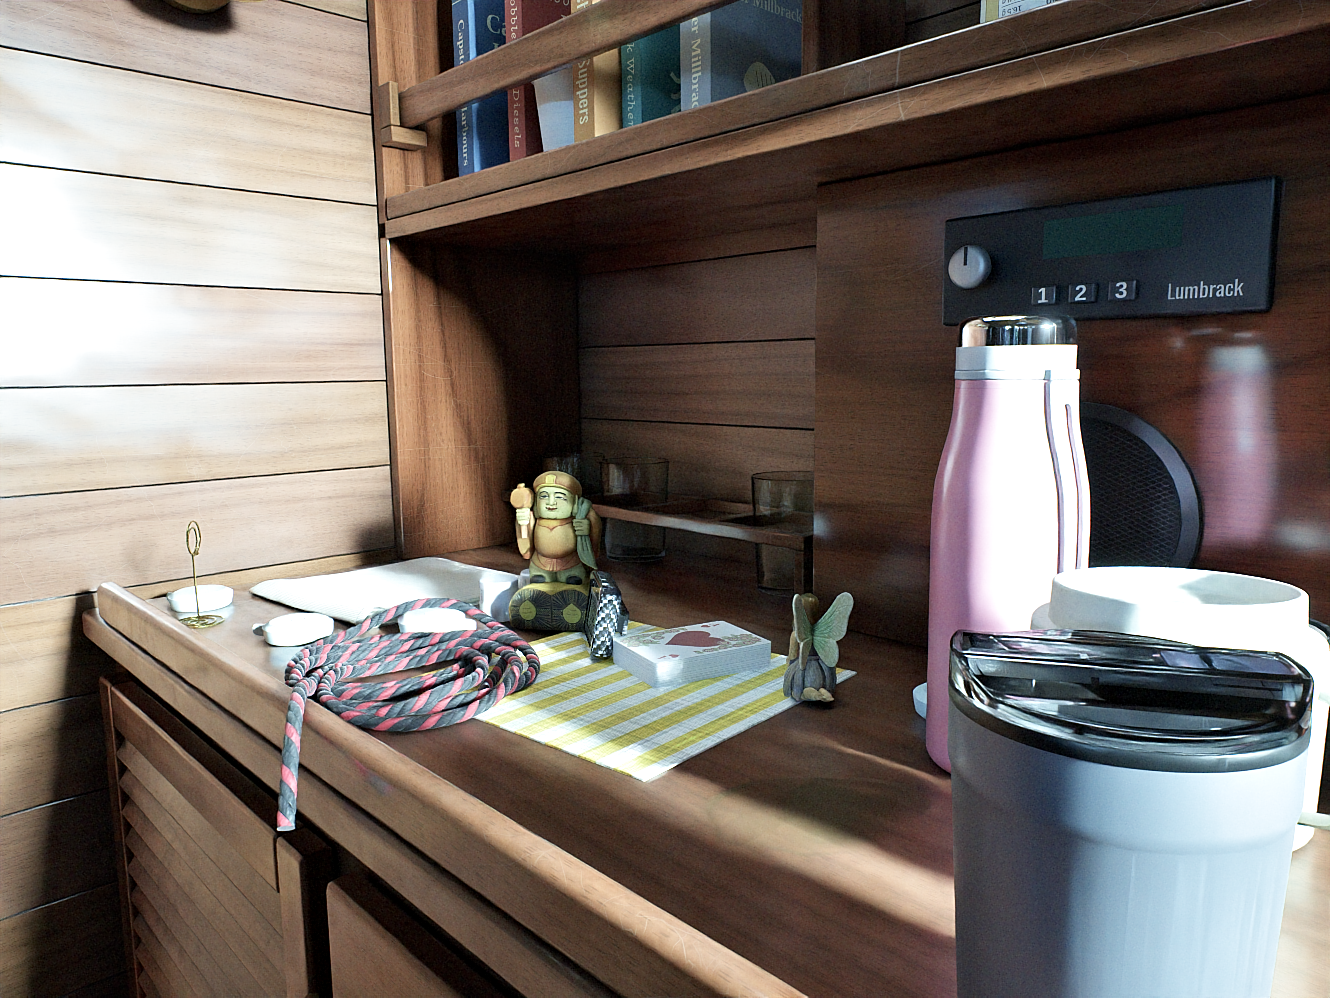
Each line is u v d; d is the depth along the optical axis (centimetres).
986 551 42.5
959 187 60.7
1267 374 49.3
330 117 91.3
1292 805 21.5
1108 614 30.7
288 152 88.8
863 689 58.0
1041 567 42.0
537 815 42.1
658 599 81.2
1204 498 52.1
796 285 87.9
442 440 100.8
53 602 79.0
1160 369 53.1
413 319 97.2
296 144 89.3
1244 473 50.5
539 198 75.5
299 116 89.2
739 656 60.9
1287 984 30.1
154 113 80.8
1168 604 29.5
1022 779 22.3
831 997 29.8
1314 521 48.4
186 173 83.0
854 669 61.9
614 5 68.4
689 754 48.2
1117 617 30.4
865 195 65.9
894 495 66.7
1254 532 50.5
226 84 84.6
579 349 112.4
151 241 81.6
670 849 39.0
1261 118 48.3
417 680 58.2
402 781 39.2
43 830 79.9
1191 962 21.4
